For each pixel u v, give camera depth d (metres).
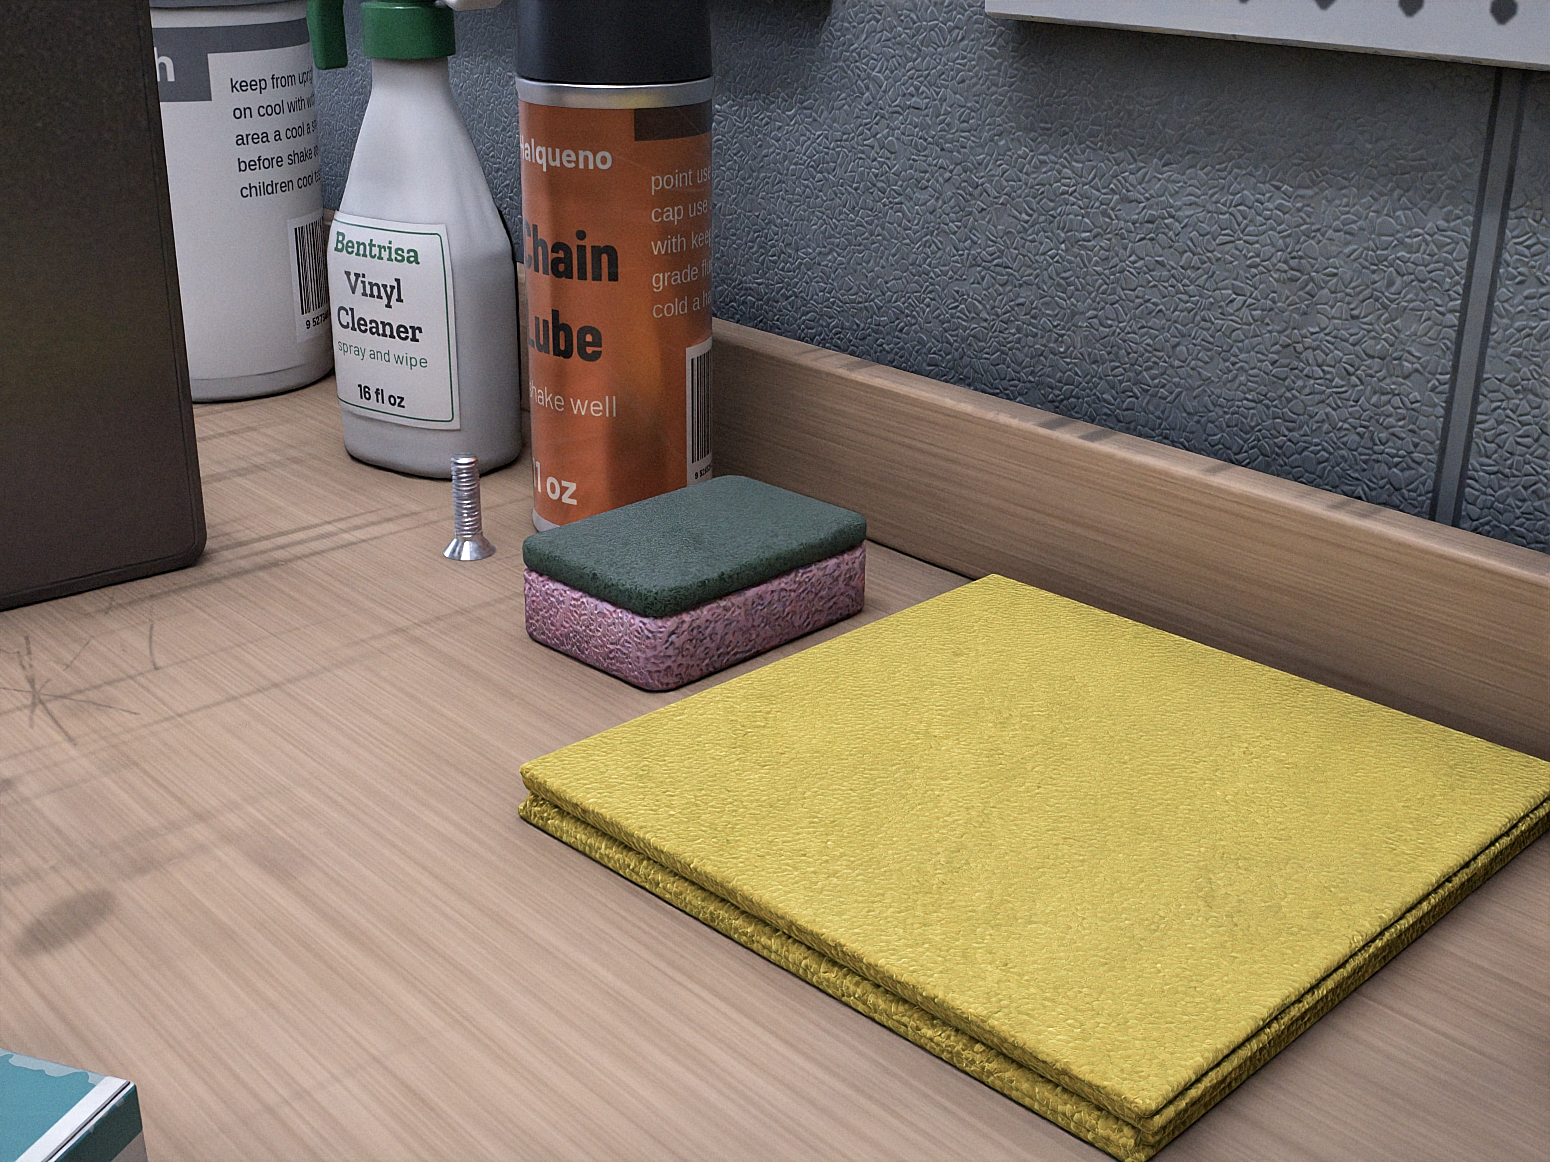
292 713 0.510
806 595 0.557
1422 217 0.487
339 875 0.429
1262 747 0.462
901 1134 0.344
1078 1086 0.339
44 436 0.566
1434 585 0.479
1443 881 0.407
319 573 0.609
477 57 0.800
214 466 0.713
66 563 0.583
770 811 0.428
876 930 0.381
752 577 0.536
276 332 0.795
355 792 0.467
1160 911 0.389
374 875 0.429
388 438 0.701
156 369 0.583
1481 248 0.477
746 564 0.534
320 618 0.573
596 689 0.526
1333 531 0.498
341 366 0.705
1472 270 0.480
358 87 0.882
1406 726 0.474
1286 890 0.397
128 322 0.572
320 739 0.495
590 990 0.387
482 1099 0.352
